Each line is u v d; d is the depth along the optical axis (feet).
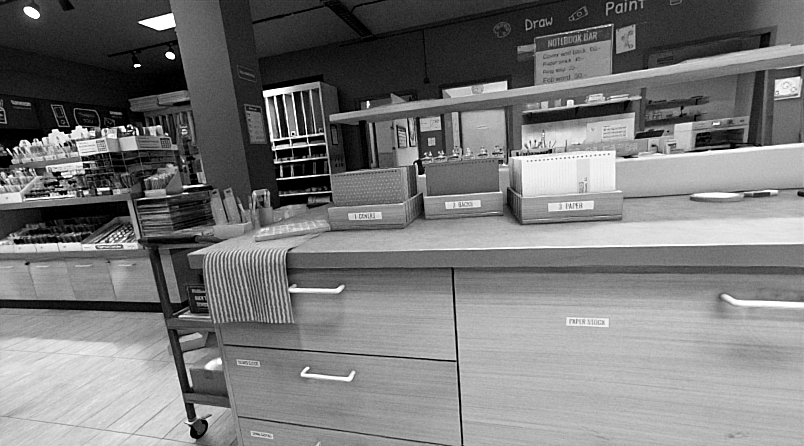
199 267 3.017
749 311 2.037
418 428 2.834
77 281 10.279
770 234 2.029
